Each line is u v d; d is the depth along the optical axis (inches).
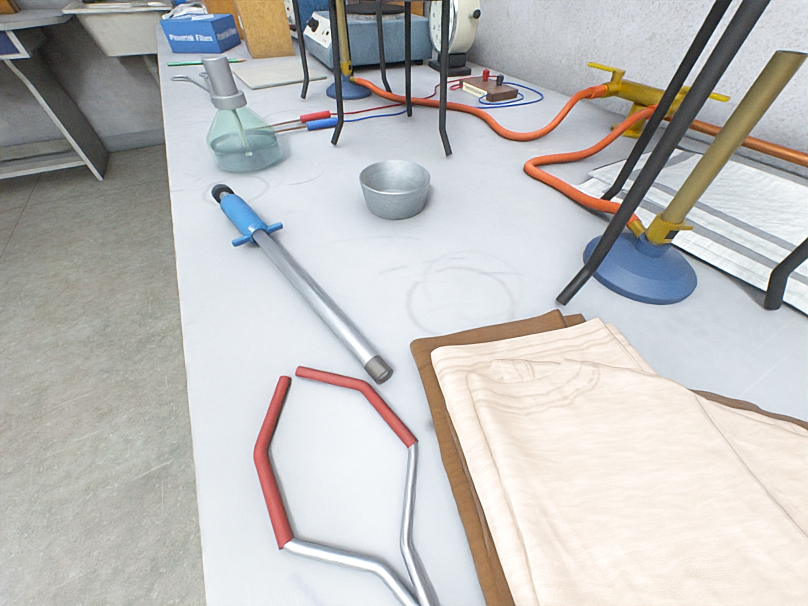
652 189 12.44
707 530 4.65
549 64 23.66
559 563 4.15
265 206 12.33
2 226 62.92
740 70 15.45
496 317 8.68
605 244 7.56
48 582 27.68
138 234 61.71
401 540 5.22
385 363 7.19
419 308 8.87
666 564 4.39
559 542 4.35
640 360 7.03
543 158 14.64
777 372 7.63
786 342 8.23
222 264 10.01
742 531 4.65
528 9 23.57
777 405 7.06
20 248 58.39
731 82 15.85
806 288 9.04
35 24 57.60
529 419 5.75
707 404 6.35
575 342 7.34
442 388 6.44
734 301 9.20
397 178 12.91
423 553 5.24
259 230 10.22
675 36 17.05
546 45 23.35
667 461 5.29
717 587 4.23
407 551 5.10
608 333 7.31
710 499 4.93
